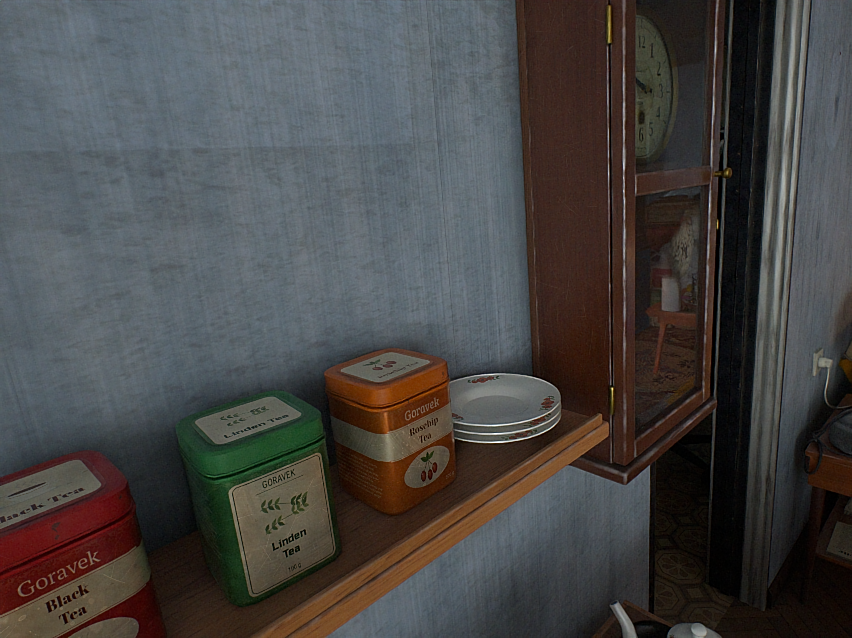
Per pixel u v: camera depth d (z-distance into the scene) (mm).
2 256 339
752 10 1448
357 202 515
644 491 1042
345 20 483
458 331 632
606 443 676
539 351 723
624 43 548
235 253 440
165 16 385
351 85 495
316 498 371
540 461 489
